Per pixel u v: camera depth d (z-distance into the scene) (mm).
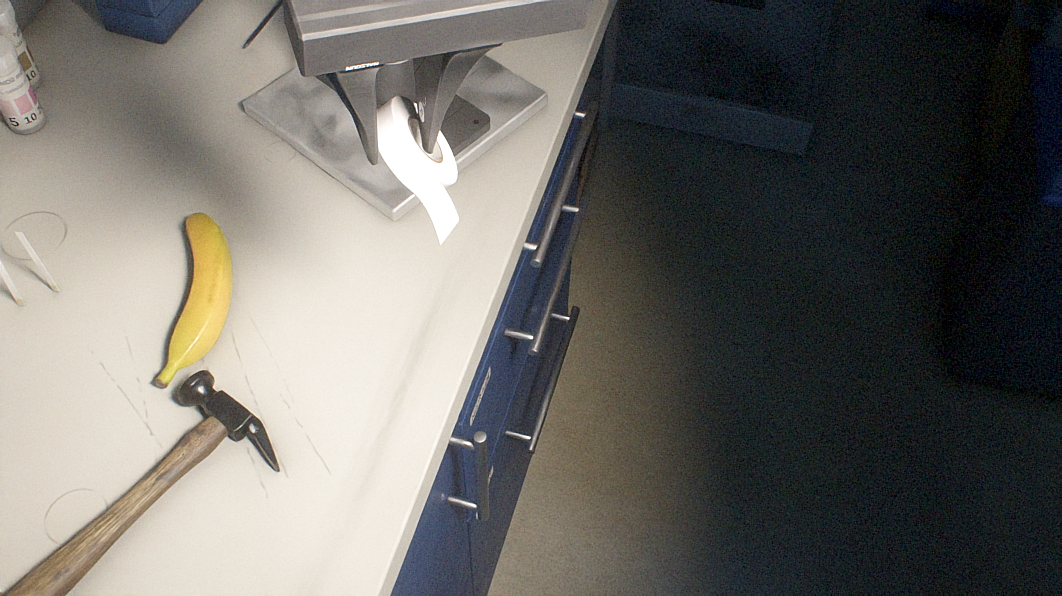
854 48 2480
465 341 860
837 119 2331
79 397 822
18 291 884
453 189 963
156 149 989
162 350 850
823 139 2291
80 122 1009
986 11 2496
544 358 1551
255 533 755
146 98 1031
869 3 2586
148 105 1025
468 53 493
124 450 794
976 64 2452
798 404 1877
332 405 821
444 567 1135
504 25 423
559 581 1669
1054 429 1854
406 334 863
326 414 816
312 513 765
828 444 1828
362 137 568
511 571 1677
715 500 1759
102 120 1011
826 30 2368
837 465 1803
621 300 2013
